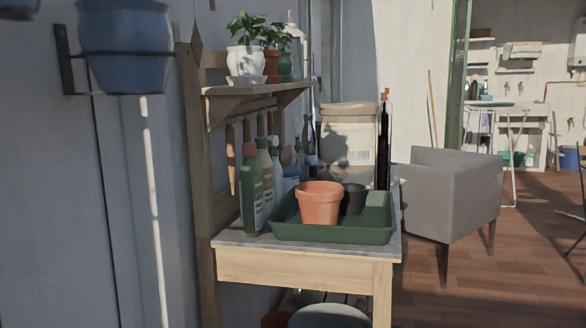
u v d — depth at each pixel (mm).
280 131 1831
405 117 4204
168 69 672
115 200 834
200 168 1086
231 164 1189
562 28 5427
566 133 5679
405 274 2693
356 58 4189
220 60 1202
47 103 666
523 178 5010
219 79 1308
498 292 2457
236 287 1509
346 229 1042
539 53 5191
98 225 788
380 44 4108
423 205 2491
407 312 2269
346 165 1797
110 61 608
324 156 1827
